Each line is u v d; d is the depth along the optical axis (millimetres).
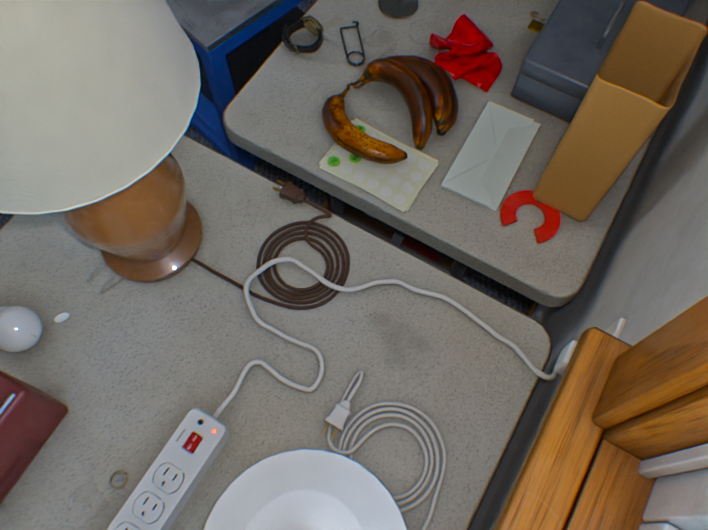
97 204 665
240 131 941
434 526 713
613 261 849
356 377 780
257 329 810
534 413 822
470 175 907
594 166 773
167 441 749
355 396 775
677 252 561
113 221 685
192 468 703
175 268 830
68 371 784
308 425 759
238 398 772
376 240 866
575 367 509
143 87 498
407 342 805
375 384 781
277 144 932
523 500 464
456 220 881
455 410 769
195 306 822
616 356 511
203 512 716
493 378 786
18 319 755
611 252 903
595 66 892
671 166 805
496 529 460
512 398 776
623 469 474
